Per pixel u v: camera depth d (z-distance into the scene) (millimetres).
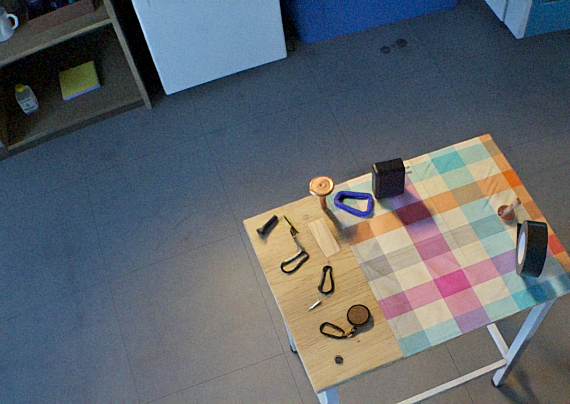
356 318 1183
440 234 1253
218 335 1909
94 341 1912
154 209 2075
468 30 2344
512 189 1289
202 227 2044
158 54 2018
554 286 1209
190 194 2092
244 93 2246
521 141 2141
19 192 2126
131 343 1906
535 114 2185
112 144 2183
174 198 2088
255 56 2190
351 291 1214
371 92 2232
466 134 2155
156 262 2003
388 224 1264
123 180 2123
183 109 2229
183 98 2249
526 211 1269
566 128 2161
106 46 2269
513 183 1294
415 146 2139
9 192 2128
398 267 1229
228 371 1868
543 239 1125
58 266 2010
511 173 1303
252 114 2208
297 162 2126
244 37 2092
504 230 1254
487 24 2356
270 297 1949
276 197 2077
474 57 2289
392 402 1824
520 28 2168
